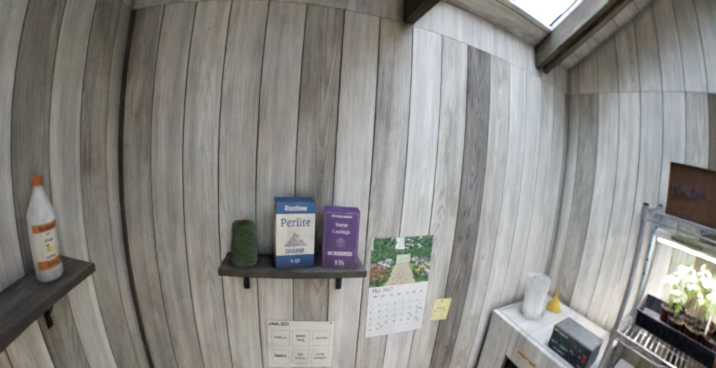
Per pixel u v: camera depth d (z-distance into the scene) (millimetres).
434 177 994
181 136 763
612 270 845
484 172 1050
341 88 865
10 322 141
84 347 443
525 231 1173
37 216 265
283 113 834
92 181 561
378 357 1066
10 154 218
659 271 558
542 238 1224
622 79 763
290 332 952
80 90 457
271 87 812
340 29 832
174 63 718
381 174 942
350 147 902
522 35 988
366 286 995
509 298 1221
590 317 937
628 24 649
